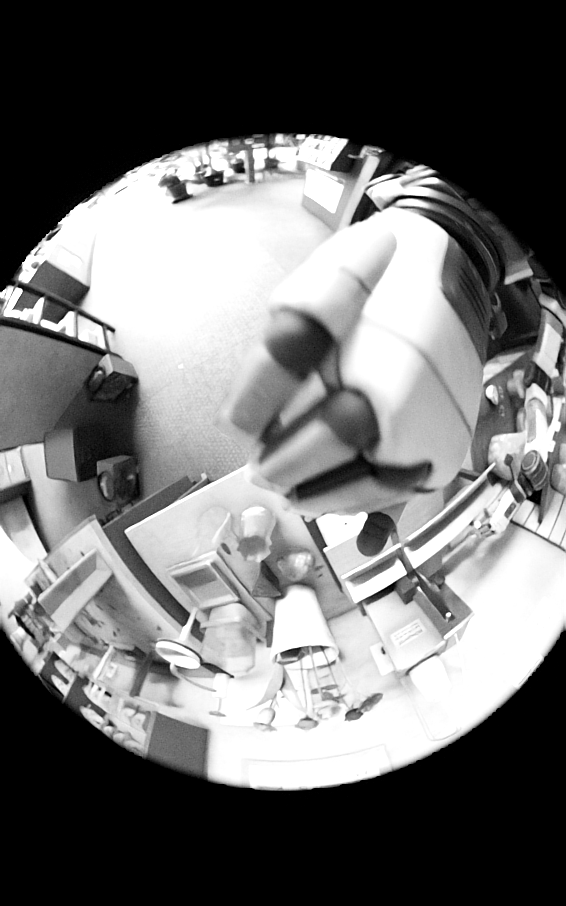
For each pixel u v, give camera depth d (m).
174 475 1.289
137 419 1.207
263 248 1.021
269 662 0.498
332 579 0.572
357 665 0.378
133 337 1.093
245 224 0.937
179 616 0.539
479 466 0.613
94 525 0.415
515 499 0.240
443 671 0.137
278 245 1.019
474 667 0.135
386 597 0.379
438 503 0.374
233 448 1.283
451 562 0.530
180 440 1.254
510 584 0.258
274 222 0.947
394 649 0.241
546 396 0.182
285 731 0.195
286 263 1.064
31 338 0.264
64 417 1.131
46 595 0.154
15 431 0.528
